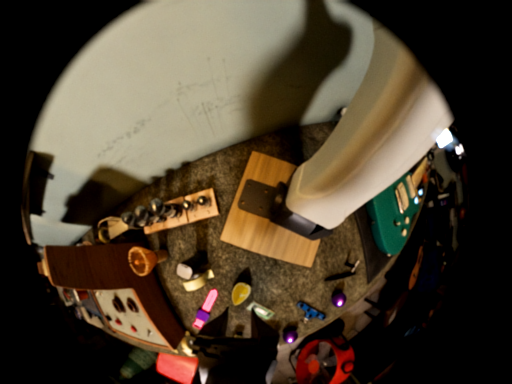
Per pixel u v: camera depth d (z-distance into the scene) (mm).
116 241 282
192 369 256
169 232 287
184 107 162
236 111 218
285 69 140
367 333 602
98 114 71
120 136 134
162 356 264
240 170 310
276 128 319
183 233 286
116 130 119
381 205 237
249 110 227
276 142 323
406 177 224
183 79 113
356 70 118
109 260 141
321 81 170
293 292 257
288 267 269
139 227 290
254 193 280
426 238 566
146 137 175
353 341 646
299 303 246
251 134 312
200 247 281
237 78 145
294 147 320
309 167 112
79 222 208
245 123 263
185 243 282
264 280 265
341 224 282
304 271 266
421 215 513
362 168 54
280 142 323
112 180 205
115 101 78
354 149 52
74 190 121
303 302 250
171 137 210
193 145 265
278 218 146
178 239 284
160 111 145
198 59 92
